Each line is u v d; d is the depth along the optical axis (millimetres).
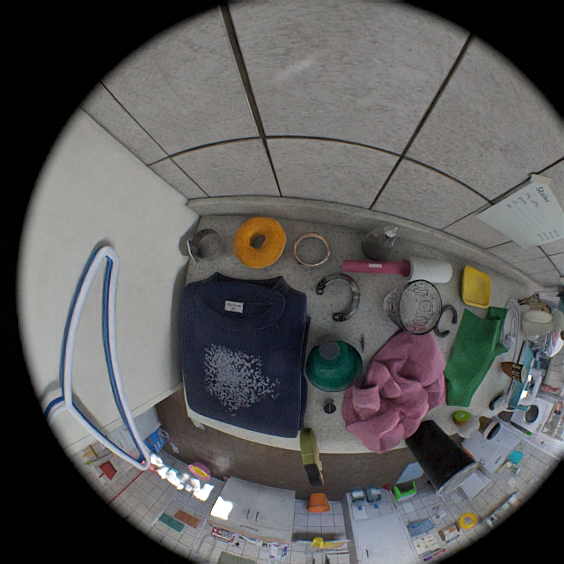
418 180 169
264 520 517
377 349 315
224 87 64
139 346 190
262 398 258
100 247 92
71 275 55
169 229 246
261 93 80
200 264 323
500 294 324
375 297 321
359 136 128
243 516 500
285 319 271
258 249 295
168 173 177
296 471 1093
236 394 259
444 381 300
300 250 325
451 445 185
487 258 275
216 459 1082
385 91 67
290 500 872
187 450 1075
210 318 269
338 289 322
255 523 447
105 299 109
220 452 1094
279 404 257
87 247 77
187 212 285
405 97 67
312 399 308
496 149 64
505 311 289
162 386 237
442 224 252
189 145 131
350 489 1066
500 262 268
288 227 328
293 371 267
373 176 189
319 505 838
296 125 123
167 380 257
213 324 272
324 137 138
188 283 295
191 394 256
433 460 178
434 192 180
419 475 1062
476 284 321
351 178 203
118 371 109
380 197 233
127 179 112
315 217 307
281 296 270
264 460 1100
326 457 1111
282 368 267
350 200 260
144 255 196
